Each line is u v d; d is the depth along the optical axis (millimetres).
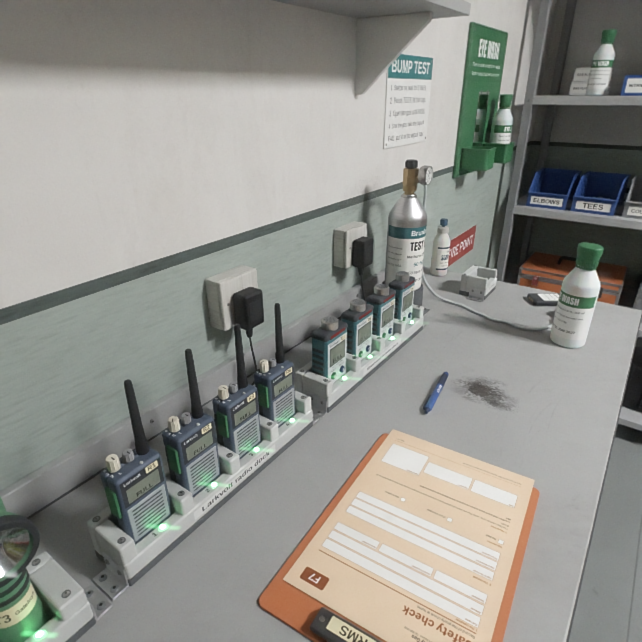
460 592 499
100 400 654
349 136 989
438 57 1231
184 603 493
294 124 839
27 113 495
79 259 580
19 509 580
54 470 606
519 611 484
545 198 1907
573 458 685
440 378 858
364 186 1089
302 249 953
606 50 1683
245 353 865
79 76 527
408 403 807
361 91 957
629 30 1891
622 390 840
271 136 799
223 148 721
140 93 590
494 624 469
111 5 536
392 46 889
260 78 747
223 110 703
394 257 1083
